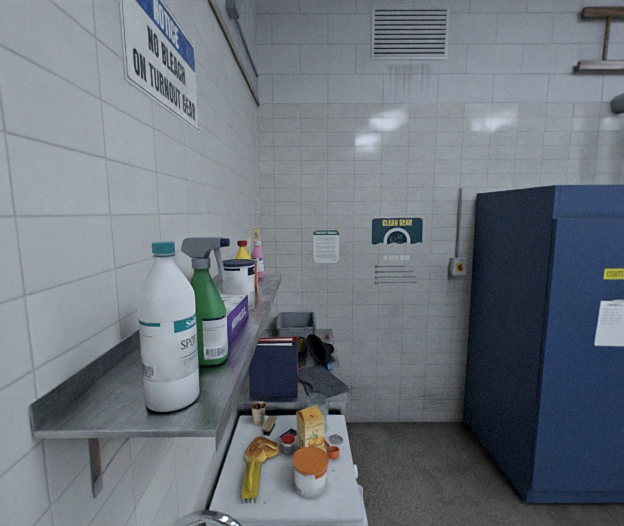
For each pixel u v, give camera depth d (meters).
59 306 0.528
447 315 2.914
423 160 2.737
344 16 2.589
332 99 2.671
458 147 2.724
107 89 0.658
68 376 0.547
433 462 2.559
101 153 0.638
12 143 0.446
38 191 0.488
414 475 2.434
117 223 0.689
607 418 2.047
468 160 2.738
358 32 2.605
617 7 2.517
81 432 0.471
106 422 0.489
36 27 0.486
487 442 2.625
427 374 2.987
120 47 0.705
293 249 2.832
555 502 2.162
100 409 0.522
